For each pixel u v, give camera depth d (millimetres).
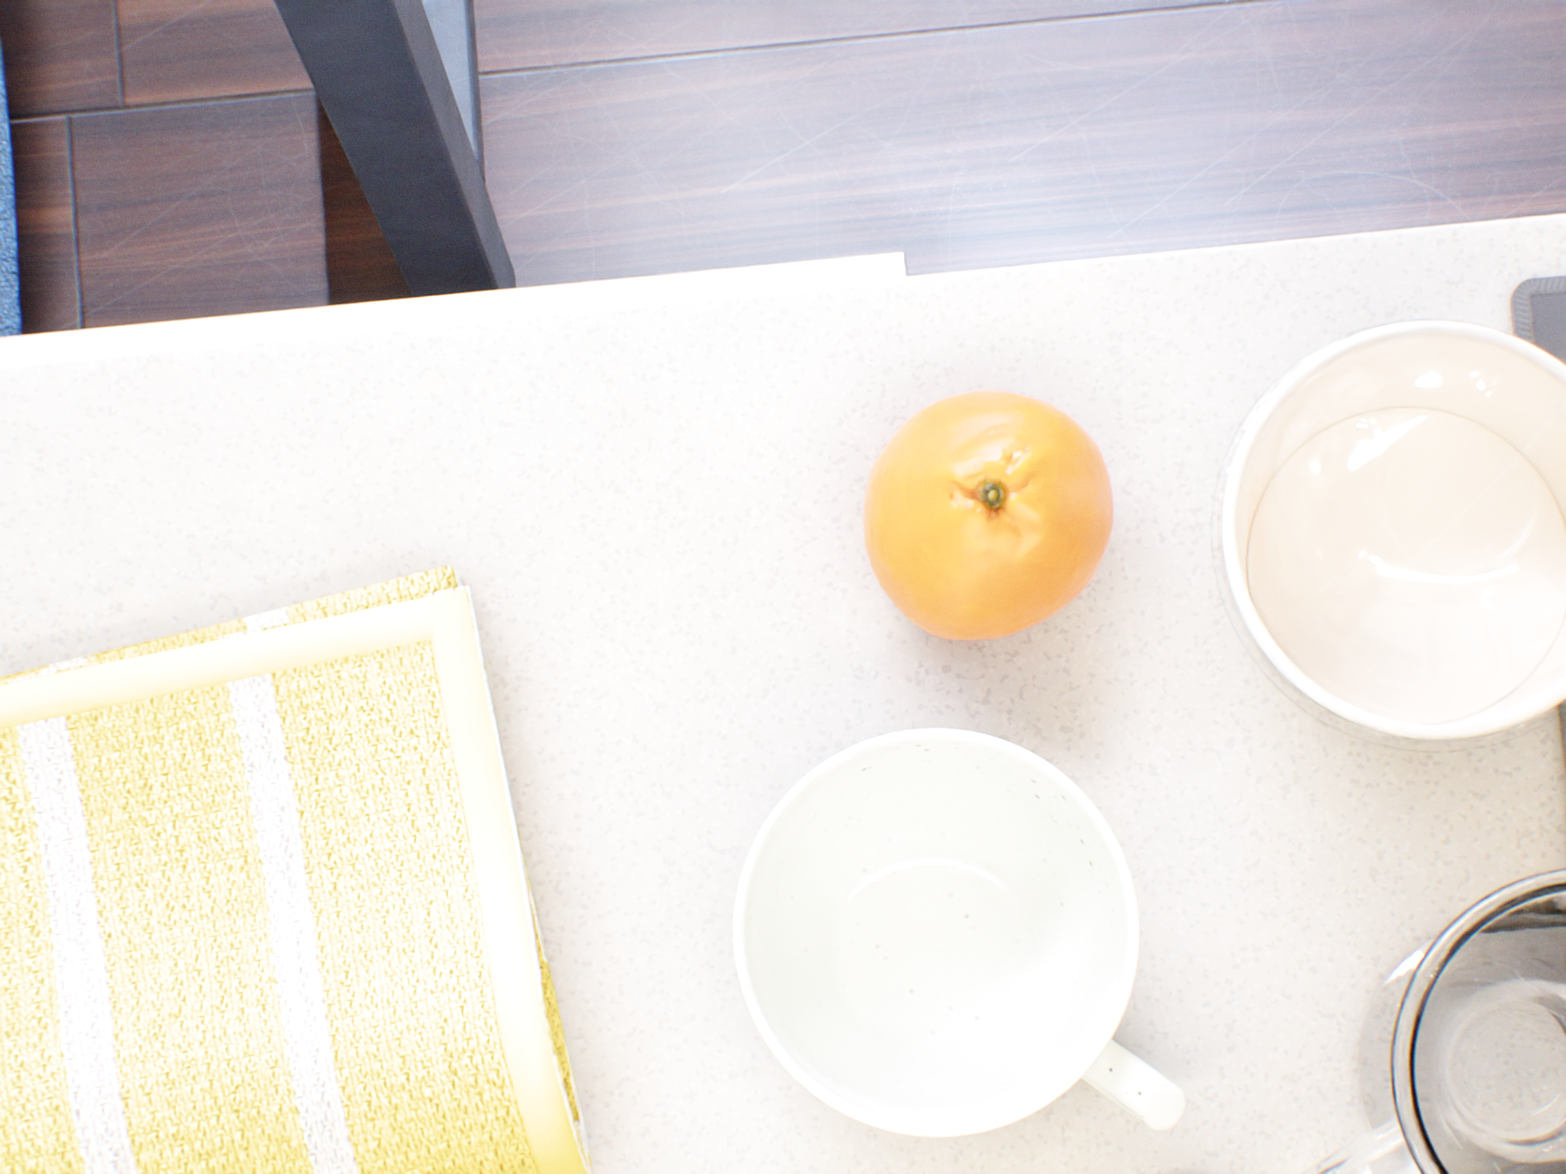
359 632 851
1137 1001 856
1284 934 859
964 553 825
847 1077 820
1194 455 877
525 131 1830
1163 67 1835
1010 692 868
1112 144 1828
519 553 874
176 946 836
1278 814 863
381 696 849
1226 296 883
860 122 1831
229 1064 823
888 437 878
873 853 849
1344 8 1839
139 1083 822
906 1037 844
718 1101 853
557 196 1825
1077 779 865
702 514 875
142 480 877
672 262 1819
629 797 864
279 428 879
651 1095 853
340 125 1389
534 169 1827
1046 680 868
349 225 1823
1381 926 859
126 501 876
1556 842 862
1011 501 823
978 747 808
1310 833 863
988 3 1840
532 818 864
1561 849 862
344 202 1825
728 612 871
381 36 1285
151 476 877
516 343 882
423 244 1574
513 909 834
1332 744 866
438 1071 819
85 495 876
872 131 1830
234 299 1817
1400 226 1821
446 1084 819
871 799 836
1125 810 864
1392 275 884
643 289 927
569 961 858
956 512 824
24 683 848
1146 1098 801
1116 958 809
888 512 836
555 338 882
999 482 824
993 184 1825
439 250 1587
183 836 844
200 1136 820
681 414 879
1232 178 1826
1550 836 862
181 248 1821
